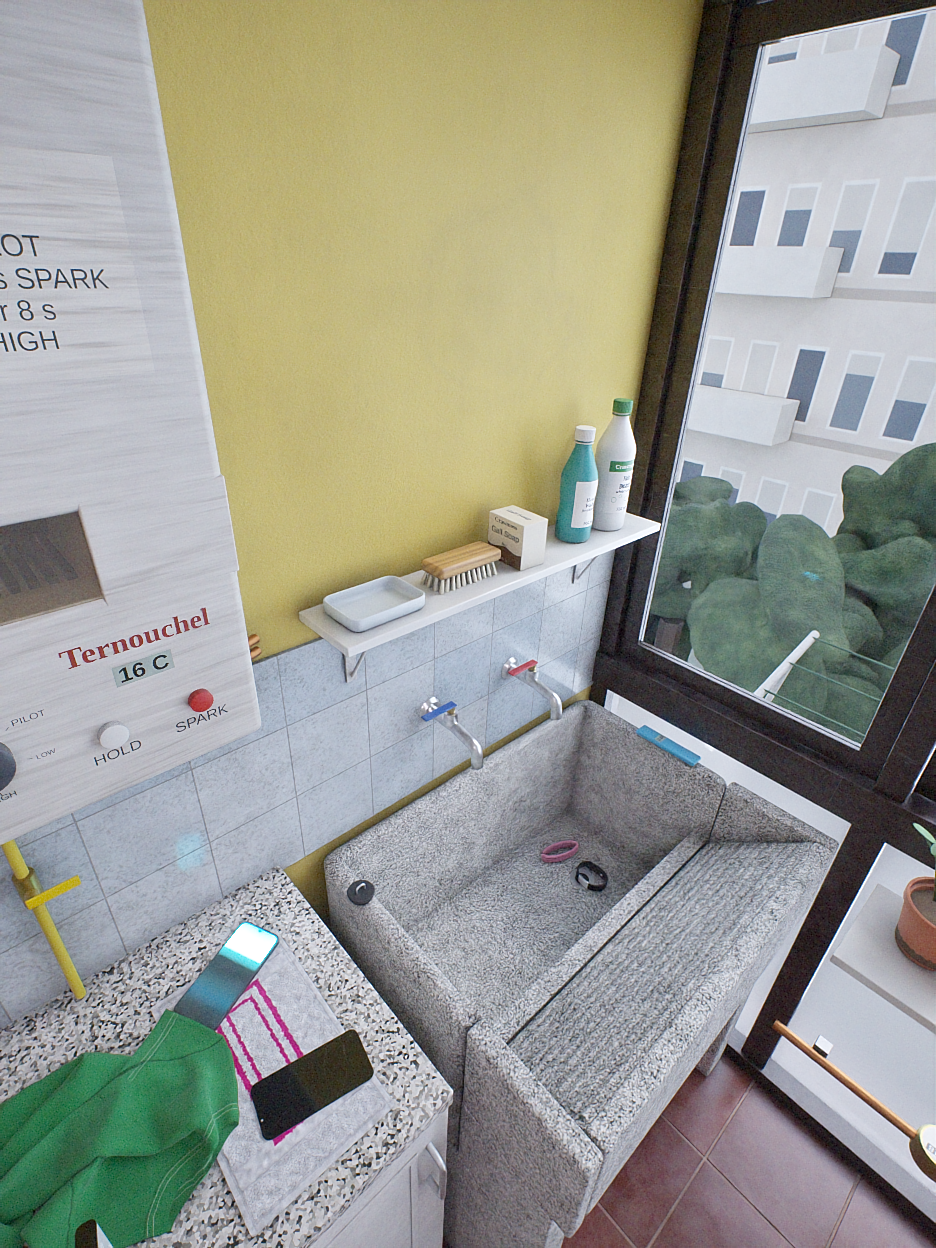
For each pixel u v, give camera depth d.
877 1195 1.425
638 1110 0.817
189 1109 0.749
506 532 1.042
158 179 0.426
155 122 0.413
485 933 1.413
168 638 0.561
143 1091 0.782
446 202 0.818
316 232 0.724
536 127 0.864
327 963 0.941
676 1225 1.371
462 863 1.451
